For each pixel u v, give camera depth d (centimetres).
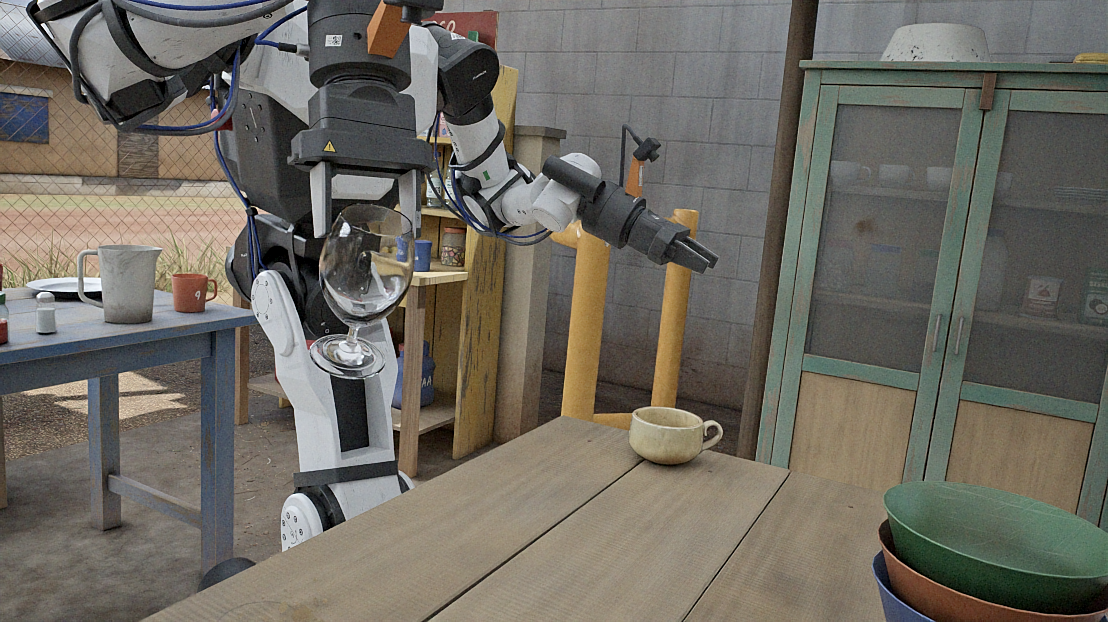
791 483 97.4
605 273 187.1
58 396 350.3
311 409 116.2
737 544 79.8
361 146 65.8
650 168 427.6
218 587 64.0
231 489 208.9
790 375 229.0
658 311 434.5
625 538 78.7
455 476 91.2
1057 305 207.6
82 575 207.6
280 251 126.4
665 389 255.6
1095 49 326.7
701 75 408.6
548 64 450.1
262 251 122.1
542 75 452.7
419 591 66.0
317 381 112.9
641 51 422.7
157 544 227.4
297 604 62.2
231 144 119.5
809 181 220.4
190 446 303.9
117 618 190.2
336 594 64.5
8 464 272.9
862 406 220.9
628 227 120.5
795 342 227.2
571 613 64.4
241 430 326.5
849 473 224.5
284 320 114.2
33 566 209.6
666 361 254.1
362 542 73.7
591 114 440.8
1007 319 202.9
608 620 63.8
